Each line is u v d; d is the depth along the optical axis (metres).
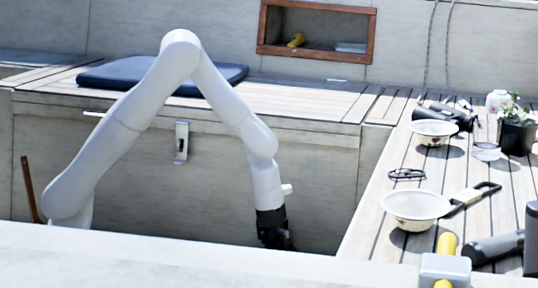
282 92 2.132
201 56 1.550
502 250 1.121
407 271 0.401
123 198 1.941
